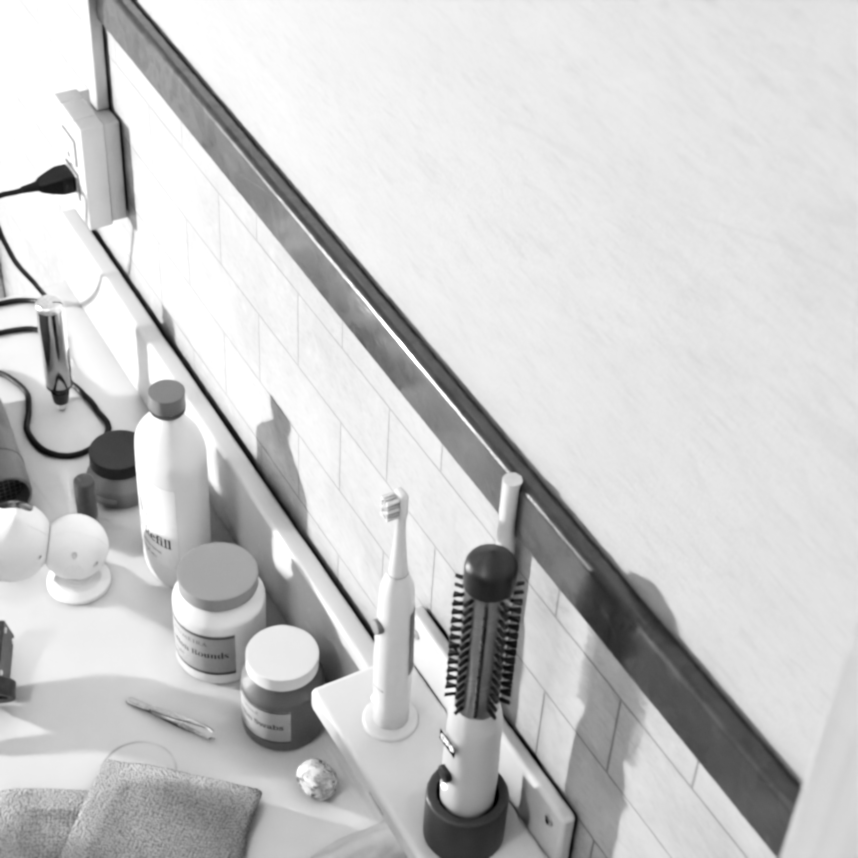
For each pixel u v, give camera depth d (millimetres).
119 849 1391
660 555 1008
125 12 1525
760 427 878
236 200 1437
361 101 1183
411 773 1277
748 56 795
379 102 1158
